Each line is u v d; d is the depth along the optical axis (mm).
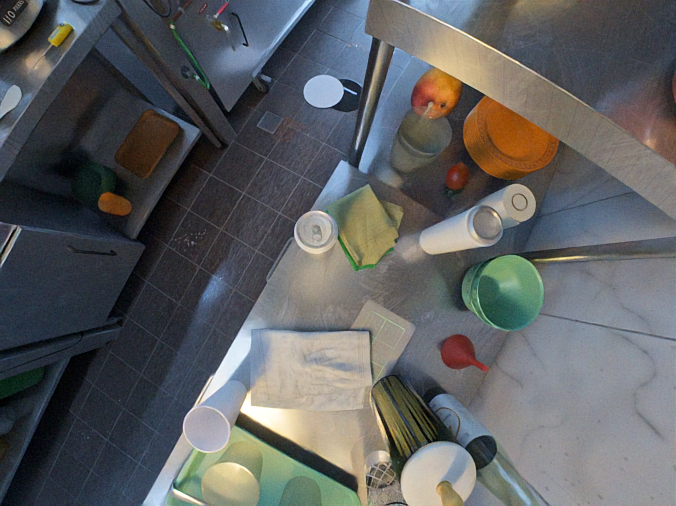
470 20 158
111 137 1063
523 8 160
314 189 1259
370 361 407
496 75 173
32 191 848
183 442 400
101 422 1160
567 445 242
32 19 460
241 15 863
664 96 153
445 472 217
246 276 1224
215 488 390
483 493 296
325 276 424
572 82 154
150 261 1236
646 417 193
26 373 889
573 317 318
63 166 958
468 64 177
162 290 1222
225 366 412
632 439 194
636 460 183
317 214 270
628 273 273
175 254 1237
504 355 403
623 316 256
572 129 174
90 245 811
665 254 222
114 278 1000
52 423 1159
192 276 1227
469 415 308
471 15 159
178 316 1209
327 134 1286
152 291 1221
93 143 1028
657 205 181
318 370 396
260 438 400
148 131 1048
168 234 1247
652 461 173
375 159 504
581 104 154
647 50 157
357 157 442
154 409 1167
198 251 1237
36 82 469
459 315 416
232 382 397
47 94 487
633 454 187
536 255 405
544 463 252
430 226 388
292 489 389
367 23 189
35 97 470
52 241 674
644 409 197
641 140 149
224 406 319
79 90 864
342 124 1291
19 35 456
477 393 412
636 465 181
